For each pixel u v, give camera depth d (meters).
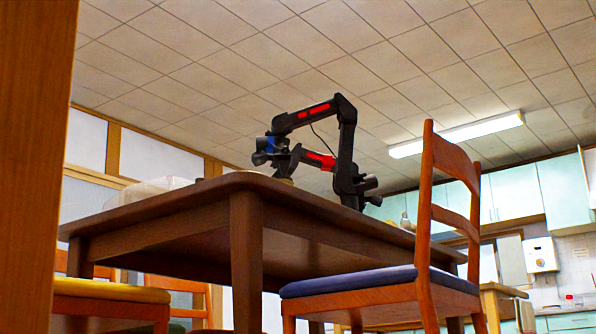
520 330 4.222
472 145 6.316
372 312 1.571
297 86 4.946
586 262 6.187
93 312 1.424
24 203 0.444
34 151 0.461
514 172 6.489
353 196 2.102
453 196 6.828
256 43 4.317
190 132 5.711
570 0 3.989
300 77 4.807
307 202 1.779
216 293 5.906
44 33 0.493
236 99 5.117
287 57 4.514
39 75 0.480
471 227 1.652
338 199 7.888
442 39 4.380
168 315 1.586
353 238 2.094
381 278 1.443
